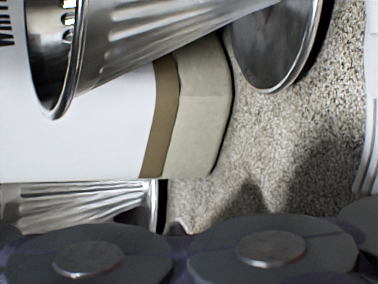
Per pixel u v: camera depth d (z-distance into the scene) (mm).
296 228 133
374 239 131
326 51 394
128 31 368
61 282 124
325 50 394
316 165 404
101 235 135
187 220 562
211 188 523
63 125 468
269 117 449
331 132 391
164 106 476
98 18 354
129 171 499
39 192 573
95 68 370
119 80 468
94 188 598
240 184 484
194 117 484
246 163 476
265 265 125
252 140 468
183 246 131
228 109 488
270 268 124
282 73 407
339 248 128
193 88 479
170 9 375
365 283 120
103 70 377
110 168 494
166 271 125
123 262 128
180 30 387
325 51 395
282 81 404
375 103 354
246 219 136
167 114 478
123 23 363
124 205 618
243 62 447
